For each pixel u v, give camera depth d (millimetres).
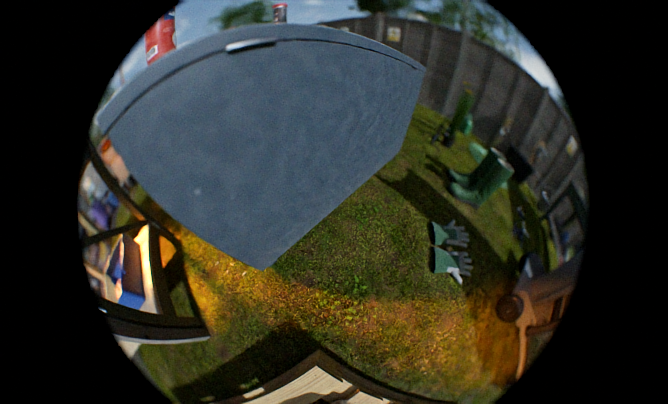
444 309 372
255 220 269
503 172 399
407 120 596
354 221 601
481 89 982
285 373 238
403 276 470
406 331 345
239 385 160
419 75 386
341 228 581
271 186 253
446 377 163
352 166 456
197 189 140
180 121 78
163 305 174
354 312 401
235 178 184
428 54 1196
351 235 567
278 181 259
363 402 120
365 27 1363
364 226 590
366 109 315
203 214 165
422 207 654
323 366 216
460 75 1097
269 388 181
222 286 410
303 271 481
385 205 655
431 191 721
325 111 233
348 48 154
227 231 222
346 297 432
